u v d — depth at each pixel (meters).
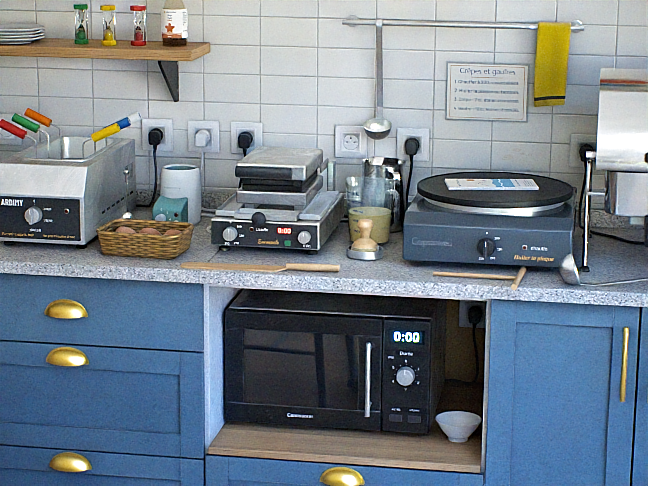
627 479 3.628
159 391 3.781
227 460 3.783
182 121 4.268
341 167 4.223
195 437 3.783
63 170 3.815
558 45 3.999
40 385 3.829
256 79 4.208
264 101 4.218
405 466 3.711
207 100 4.243
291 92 4.200
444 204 3.750
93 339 3.771
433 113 4.150
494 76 4.097
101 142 4.172
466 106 4.126
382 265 3.713
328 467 3.744
